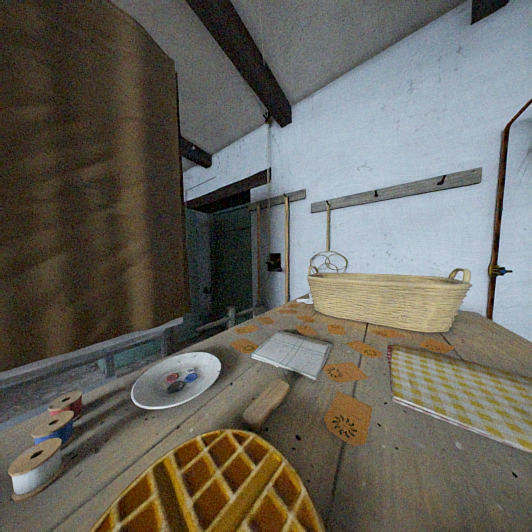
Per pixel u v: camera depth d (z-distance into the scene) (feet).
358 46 2.643
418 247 2.604
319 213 3.454
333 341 1.473
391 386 0.937
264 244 4.327
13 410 3.069
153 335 1.461
